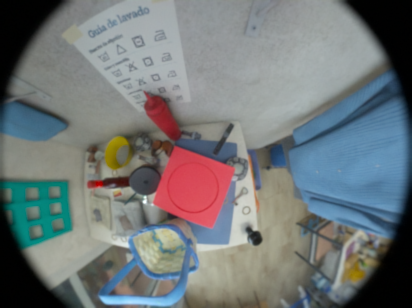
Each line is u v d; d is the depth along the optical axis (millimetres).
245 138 631
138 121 261
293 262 839
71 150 256
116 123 237
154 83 150
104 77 102
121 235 232
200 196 218
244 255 939
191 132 320
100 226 249
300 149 362
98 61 74
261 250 945
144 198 281
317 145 270
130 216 257
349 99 124
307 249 874
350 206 144
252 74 154
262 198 1117
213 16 61
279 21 55
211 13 57
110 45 63
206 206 213
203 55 114
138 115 233
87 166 315
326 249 573
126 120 239
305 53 88
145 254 183
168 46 92
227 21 66
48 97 65
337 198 191
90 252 215
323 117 227
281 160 903
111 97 146
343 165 176
